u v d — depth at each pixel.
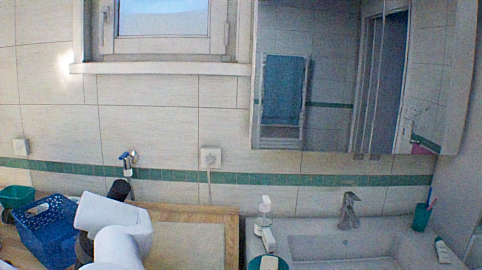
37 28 0.955
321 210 1.151
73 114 1.048
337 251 1.054
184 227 0.969
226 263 0.814
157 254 0.817
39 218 0.861
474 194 0.842
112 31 1.012
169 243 0.876
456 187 0.948
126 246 0.345
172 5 1.011
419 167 1.101
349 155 1.086
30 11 0.935
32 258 0.723
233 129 1.061
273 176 1.110
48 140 1.078
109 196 0.486
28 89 1.020
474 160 0.858
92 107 1.041
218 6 0.991
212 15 1.000
